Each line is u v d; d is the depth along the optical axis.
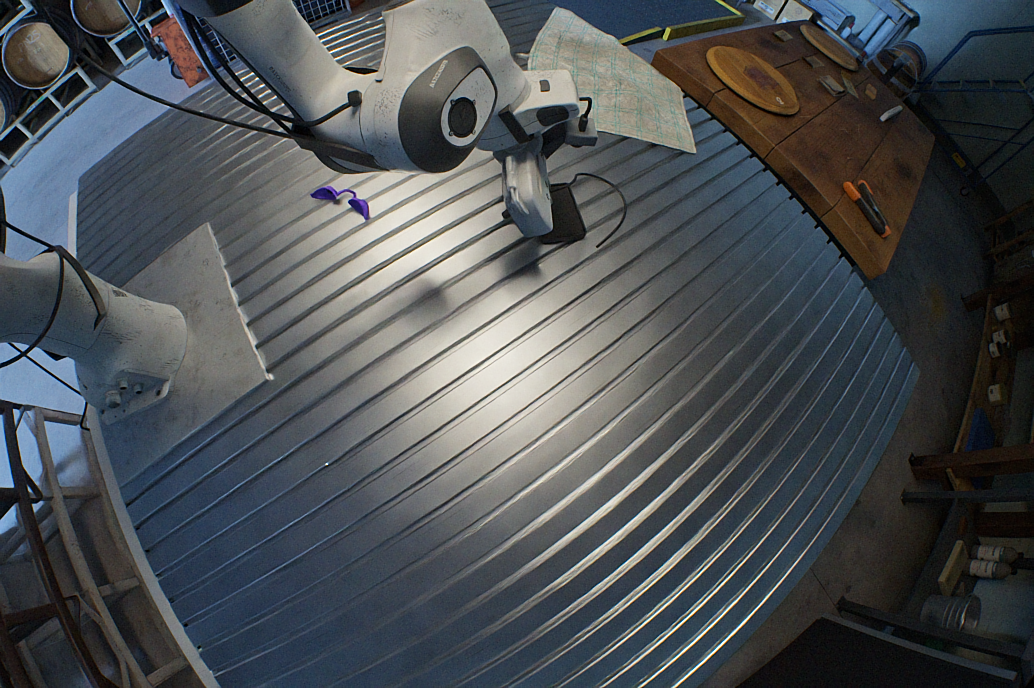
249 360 0.446
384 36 0.704
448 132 0.259
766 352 0.511
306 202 0.540
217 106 0.620
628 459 0.444
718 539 0.412
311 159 0.570
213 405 0.422
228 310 0.466
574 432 0.452
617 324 0.501
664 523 0.418
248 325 0.479
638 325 0.515
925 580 0.758
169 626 0.322
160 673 0.650
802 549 0.411
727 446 0.453
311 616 0.356
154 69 1.873
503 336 0.487
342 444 0.431
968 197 2.061
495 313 0.496
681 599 0.385
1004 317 1.231
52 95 1.506
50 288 0.228
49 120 1.622
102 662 0.738
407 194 0.552
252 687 0.315
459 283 0.507
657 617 0.377
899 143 0.772
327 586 0.372
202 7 0.142
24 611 0.383
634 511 0.423
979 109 1.719
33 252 1.328
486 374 0.470
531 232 0.424
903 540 1.093
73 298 0.261
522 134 0.346
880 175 0.690
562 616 0.382
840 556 1.085
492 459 0.437
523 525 0.413
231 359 0.444
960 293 1.612
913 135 0.816
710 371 0.499
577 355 0.484
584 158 0.611
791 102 0.703
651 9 2.126
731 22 2.266
